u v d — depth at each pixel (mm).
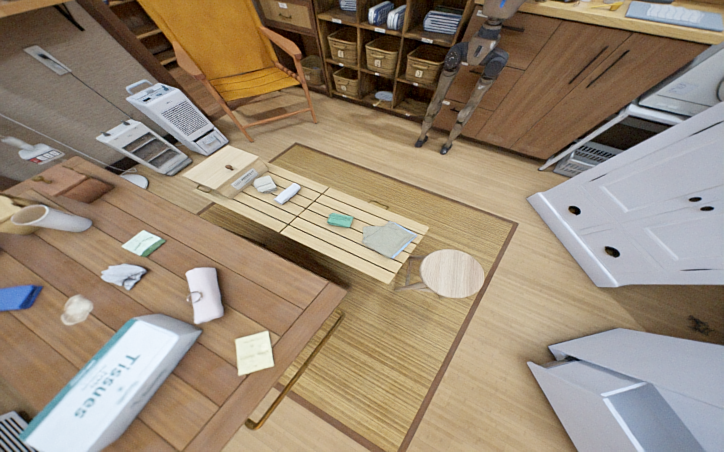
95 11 988
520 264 1168
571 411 731
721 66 785
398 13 1146
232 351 359
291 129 1687
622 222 948
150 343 321
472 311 1047
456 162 1534
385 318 1029
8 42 878
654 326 1024
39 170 1156
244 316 385
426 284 705
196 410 321
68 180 460
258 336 366
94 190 492
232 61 1455
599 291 1102
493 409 867
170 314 385
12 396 870
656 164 804
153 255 439
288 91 1940
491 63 943
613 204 962
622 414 798
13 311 385
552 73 1020
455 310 1049
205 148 1476
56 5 908
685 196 756
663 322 1033
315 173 1468
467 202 1364
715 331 1017
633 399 820
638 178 864
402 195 1387
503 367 937
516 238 1244
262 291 407
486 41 872
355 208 843
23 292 389
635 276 957
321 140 1630
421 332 1001
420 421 847
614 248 1003
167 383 337
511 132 1381
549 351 969
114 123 1274
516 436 829
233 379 340
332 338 984
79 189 470
